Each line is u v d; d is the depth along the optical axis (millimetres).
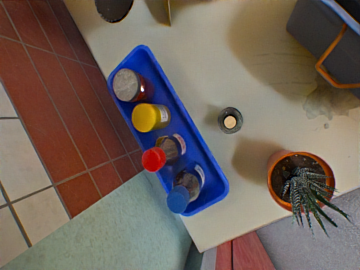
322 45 239
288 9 281
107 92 457
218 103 332
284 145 307
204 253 391
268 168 287
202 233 375
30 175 218
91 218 259
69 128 301
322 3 168
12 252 173
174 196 240
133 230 315
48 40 360
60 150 268
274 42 293
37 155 236
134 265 283
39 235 197
